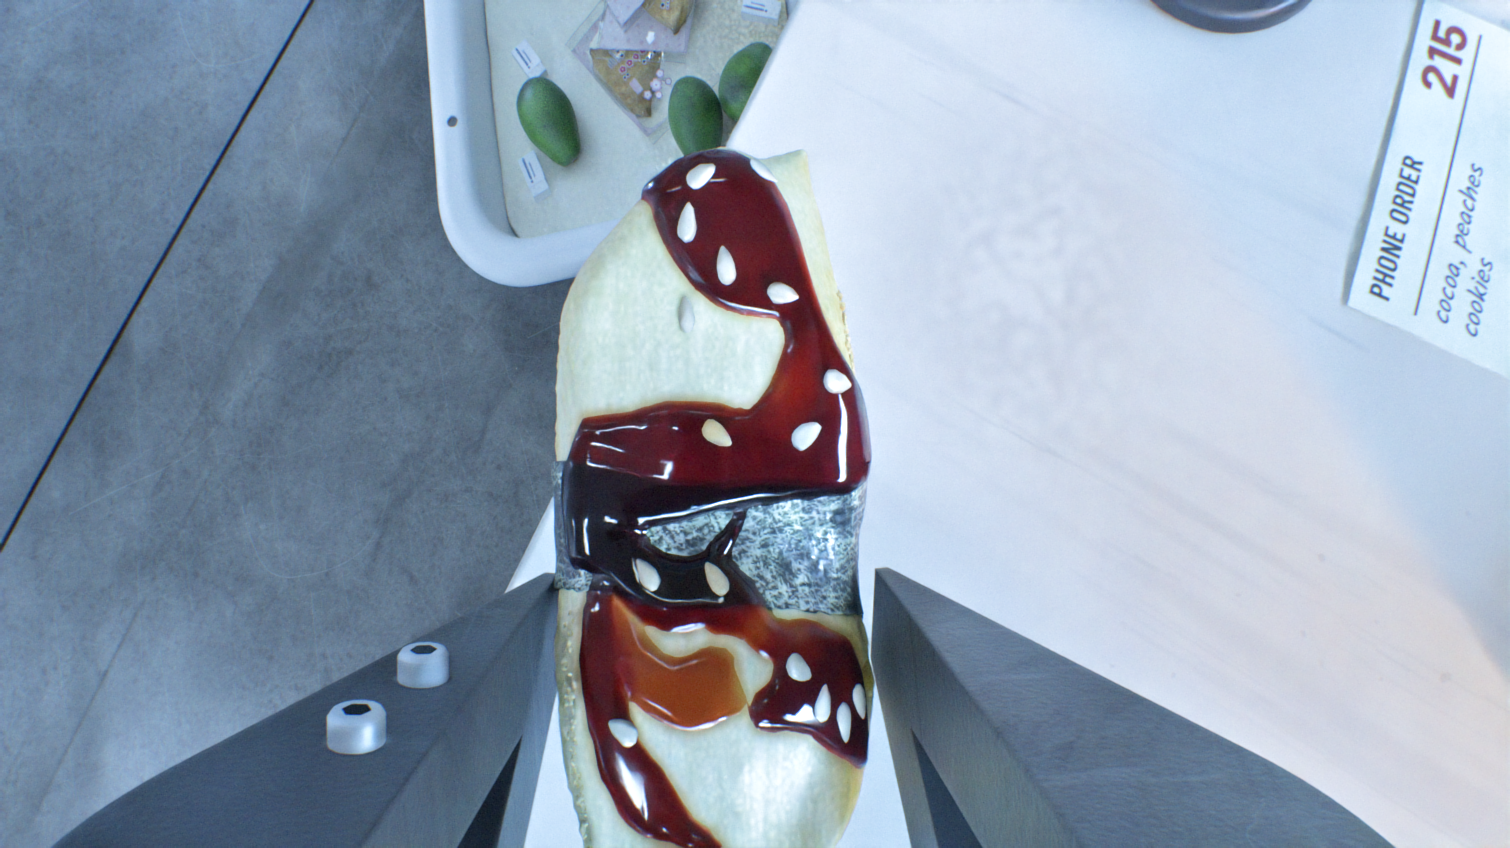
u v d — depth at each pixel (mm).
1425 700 398
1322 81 455
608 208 1397
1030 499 426
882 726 412
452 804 105
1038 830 92
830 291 141
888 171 462
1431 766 393
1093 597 416
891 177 461
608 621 130
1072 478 427
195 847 82
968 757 109
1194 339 435
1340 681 402
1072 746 97
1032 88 465
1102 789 91
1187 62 461
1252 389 429
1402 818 390
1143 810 87
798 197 141
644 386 132
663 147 1408
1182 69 461
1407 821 390
